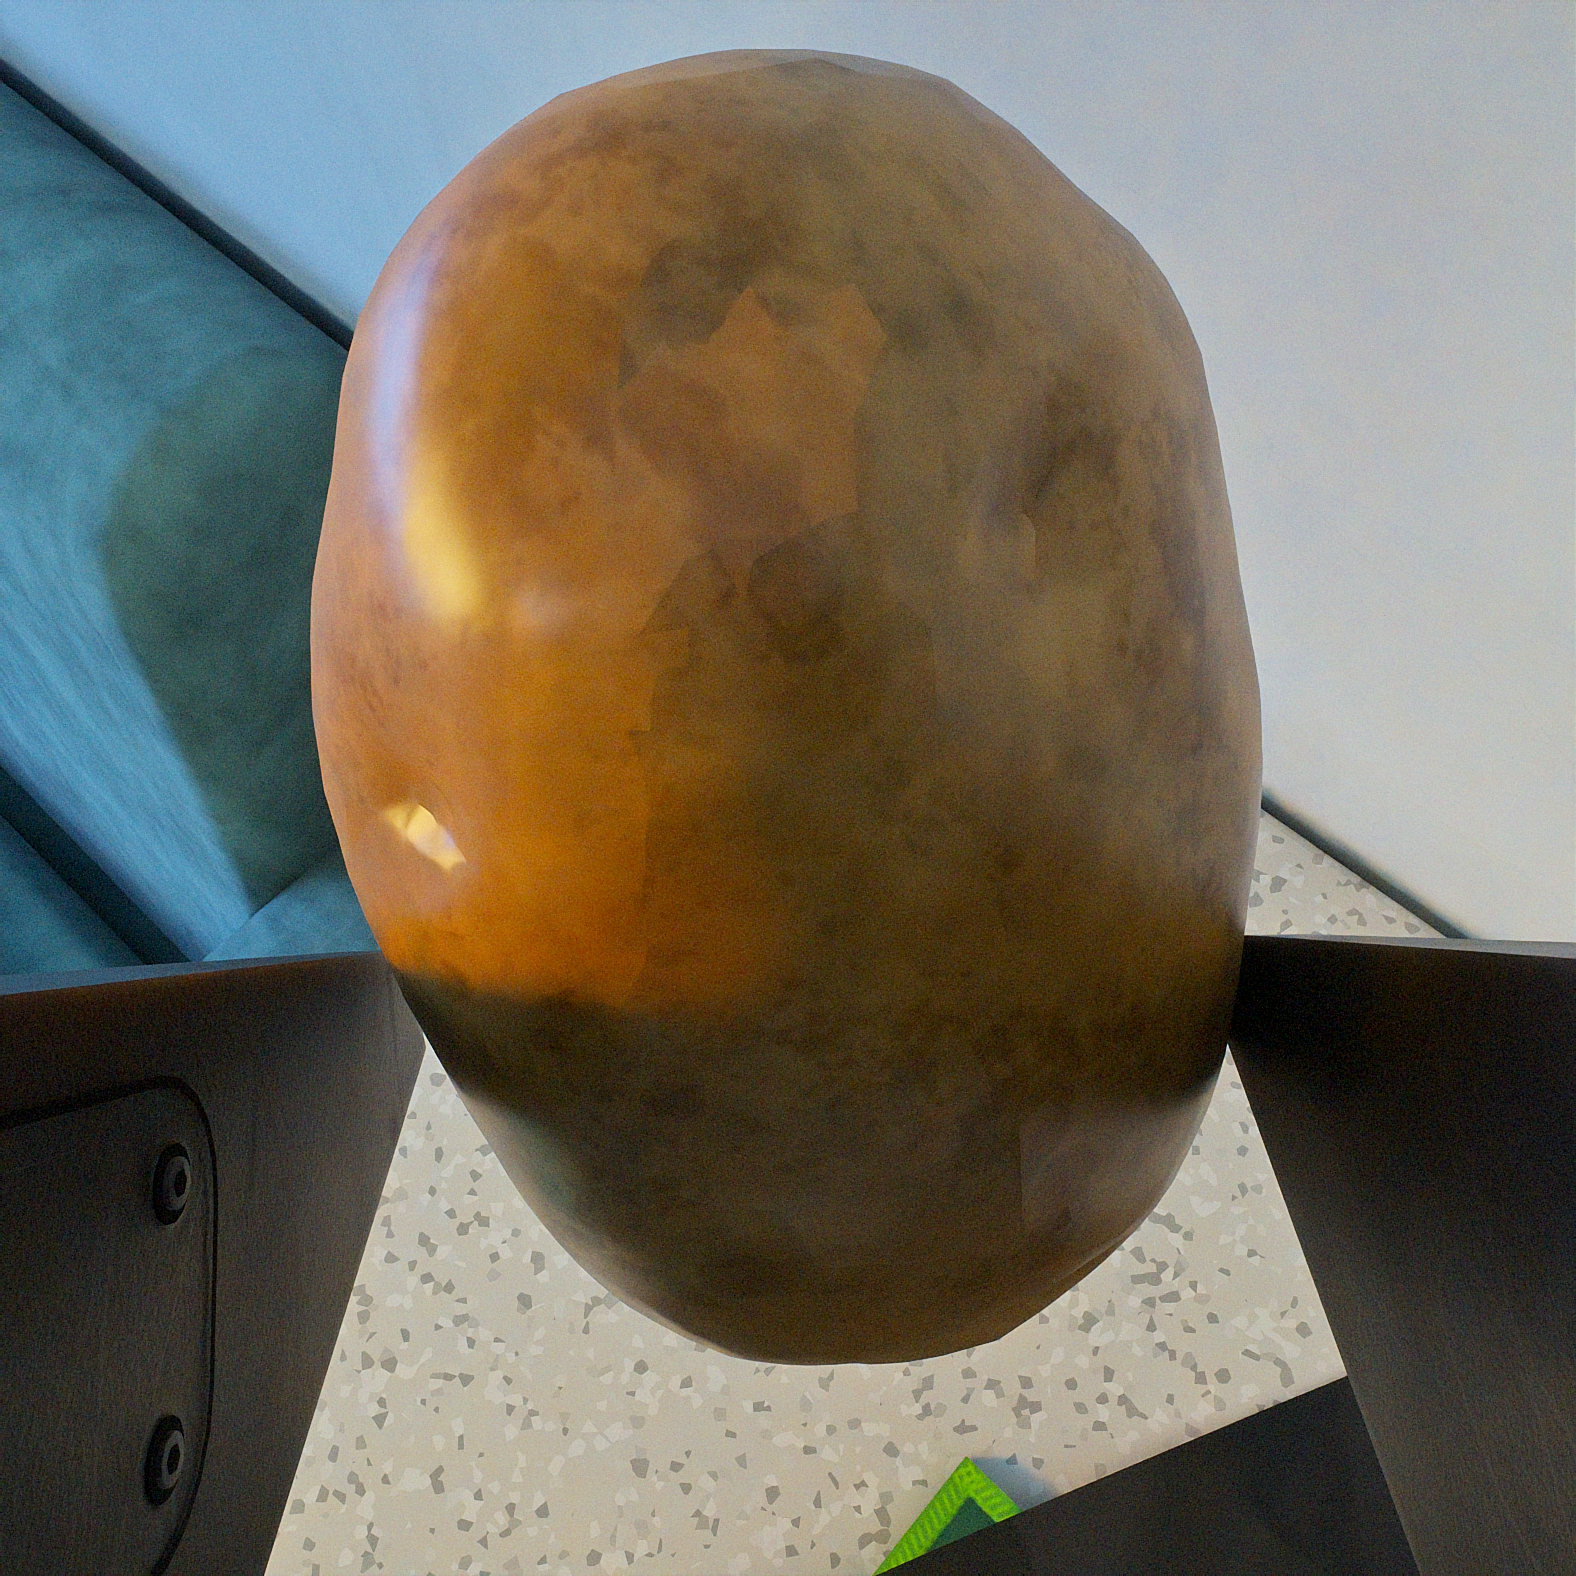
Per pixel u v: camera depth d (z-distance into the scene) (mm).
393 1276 272
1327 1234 102
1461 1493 82
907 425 80
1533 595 220
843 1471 253
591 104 83
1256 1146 272
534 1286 269
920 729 83
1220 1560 241
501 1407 261
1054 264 88
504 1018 92
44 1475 66
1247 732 104
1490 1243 77
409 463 82
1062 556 88
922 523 80
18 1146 64
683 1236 97
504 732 82
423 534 82
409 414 83
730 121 82
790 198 81
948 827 87
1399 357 207
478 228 82
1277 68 190
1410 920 289
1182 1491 246
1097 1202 105
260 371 470
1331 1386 253
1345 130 189
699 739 80
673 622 78
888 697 82
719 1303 102
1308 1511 245
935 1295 104
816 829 83
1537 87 169
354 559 87
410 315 83
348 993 107
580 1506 253
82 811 833
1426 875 289
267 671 542
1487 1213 78
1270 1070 114
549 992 89
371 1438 260
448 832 91
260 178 478
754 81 85
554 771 82
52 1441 67
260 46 407
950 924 89
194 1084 81
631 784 81
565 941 87
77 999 69
